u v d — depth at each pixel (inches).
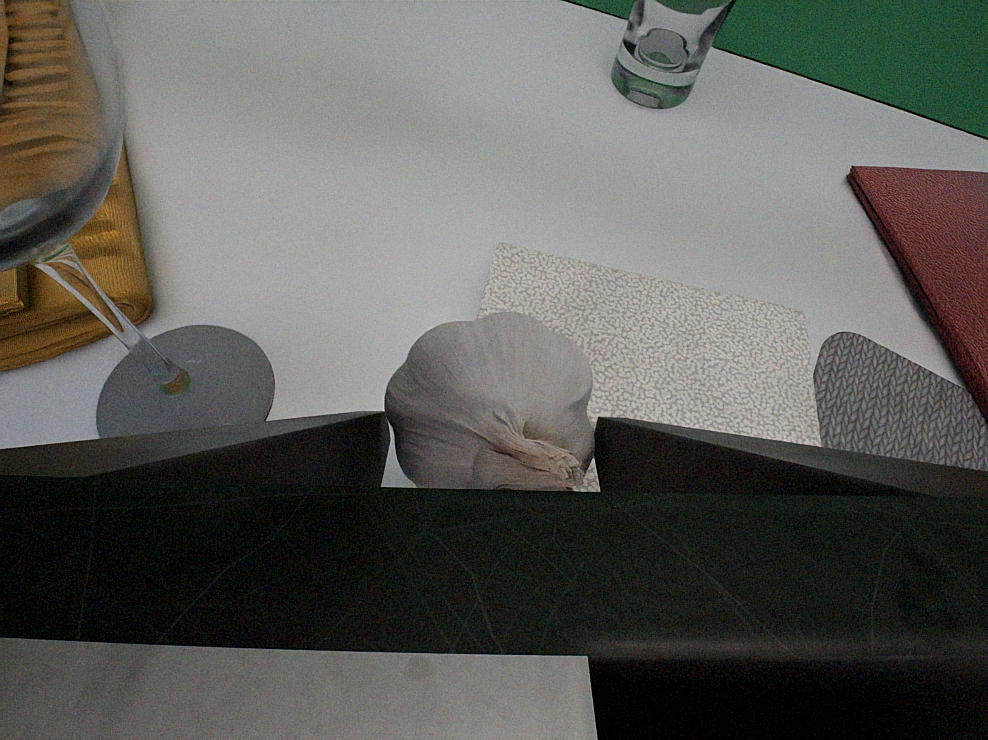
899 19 13.52
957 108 14.70
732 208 12.14
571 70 14.17
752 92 14.69
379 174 11.37
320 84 12.68
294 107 12.16
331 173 11.23
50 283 8.00
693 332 9.16
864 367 10.10
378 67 13.27
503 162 12.01
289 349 9.04
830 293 11.16
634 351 8.83
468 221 10.98
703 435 2.92
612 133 13.00
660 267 10.96
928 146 14.45
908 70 14.38
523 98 13.30
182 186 10.59
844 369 10.02
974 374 9.84
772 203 12.40
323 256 10.11
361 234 10.49
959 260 11.27
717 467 2.34
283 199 10.71
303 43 13.44
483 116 12.75
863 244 12.07
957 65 13.87
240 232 10.17
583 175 12.10
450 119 12.56
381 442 4.61
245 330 9.13
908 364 10.27
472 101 13.00
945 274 11.03
